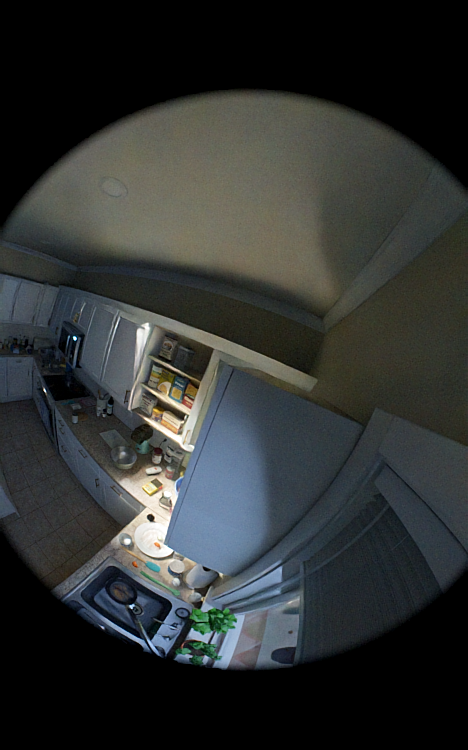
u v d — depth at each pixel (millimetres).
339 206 268
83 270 1794
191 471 365
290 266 709
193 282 1380
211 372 1070
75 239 702
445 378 132
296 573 247
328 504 261
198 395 1094
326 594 107
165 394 1260
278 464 325
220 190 340
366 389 364
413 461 133
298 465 317
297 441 316
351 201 230
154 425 1207
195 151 164
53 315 1612
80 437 1052
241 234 584
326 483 308
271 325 1307
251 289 1213
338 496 248
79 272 1852
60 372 1619
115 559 389
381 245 313
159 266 1278
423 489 96
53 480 909
